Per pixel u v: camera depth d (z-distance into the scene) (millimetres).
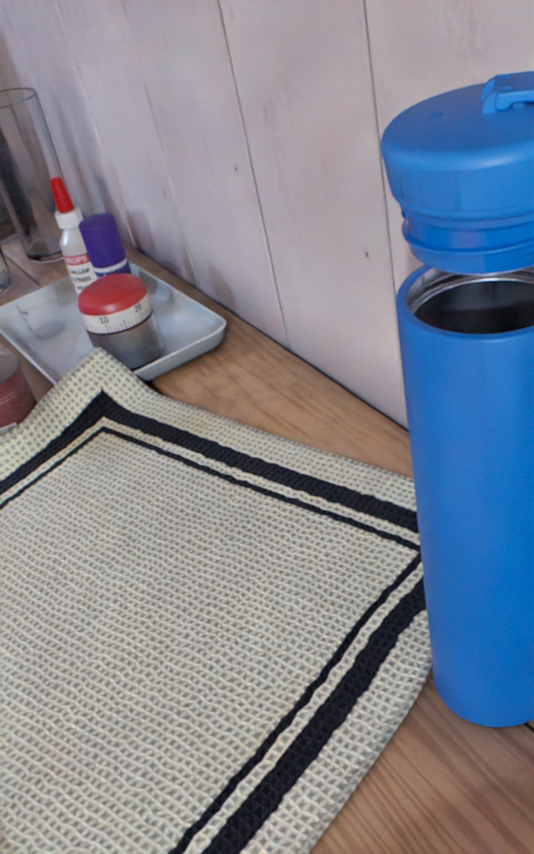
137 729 434
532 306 320
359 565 500
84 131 873
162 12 606
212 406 656
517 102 238
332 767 401
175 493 576
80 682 462
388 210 497
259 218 640
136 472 600
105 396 662
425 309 313
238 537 534
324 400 641
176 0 581
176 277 837
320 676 443
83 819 400
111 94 762
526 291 317
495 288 320
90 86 796
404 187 246
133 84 711
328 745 411
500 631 357
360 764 400
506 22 357
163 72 652
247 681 447
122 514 567
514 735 404
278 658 456
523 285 316
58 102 897
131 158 799
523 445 291
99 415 657
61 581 525
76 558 540
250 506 555
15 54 941
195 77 613
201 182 695
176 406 657
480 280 316
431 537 340
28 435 626
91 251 724
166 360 689
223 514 553
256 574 507
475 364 270
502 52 367
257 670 452
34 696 459
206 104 620
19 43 911
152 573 520
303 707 430
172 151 712
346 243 555
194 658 464
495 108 240
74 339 761
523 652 368
